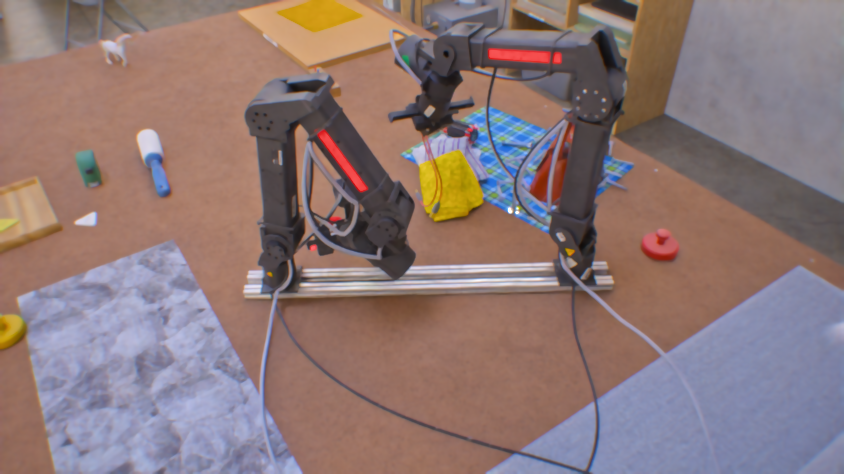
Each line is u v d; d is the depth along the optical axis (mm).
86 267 1257
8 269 1258
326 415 979
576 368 1036
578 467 901
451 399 996
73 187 1474
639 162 1497
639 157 1514
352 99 1777
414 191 1429
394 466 910
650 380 1013
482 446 931
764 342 1068
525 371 1034
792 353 1048
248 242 1305
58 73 1955
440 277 1199
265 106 891
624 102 3181
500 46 972
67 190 1466
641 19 2902
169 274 1232
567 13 3252
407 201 1012
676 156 3119
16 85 1897
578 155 1002
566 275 1132
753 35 2870
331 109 915
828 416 955
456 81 1088
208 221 1362
